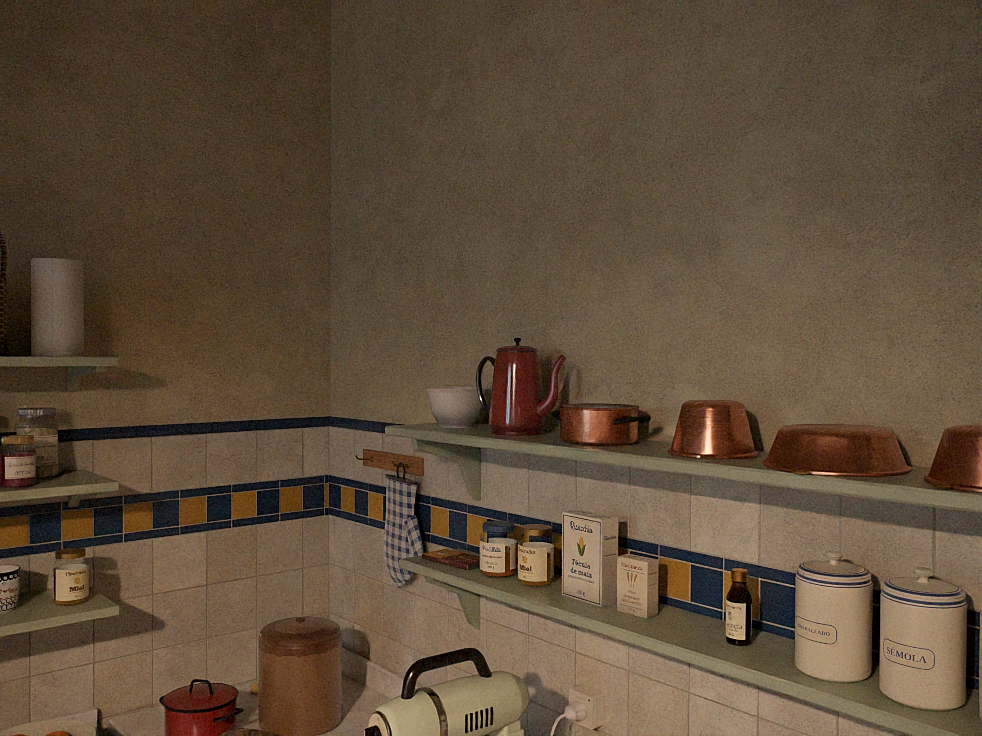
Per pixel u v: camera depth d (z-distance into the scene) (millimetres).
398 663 2424
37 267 2009
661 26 1728
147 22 2320
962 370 1311
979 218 1291
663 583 1728
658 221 1738
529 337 2023
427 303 2319
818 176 1481
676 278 1706
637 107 1776
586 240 1885
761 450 1569
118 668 2294
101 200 2252
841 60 1449
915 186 1360
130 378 2308
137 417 2322
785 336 1531
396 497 2329
